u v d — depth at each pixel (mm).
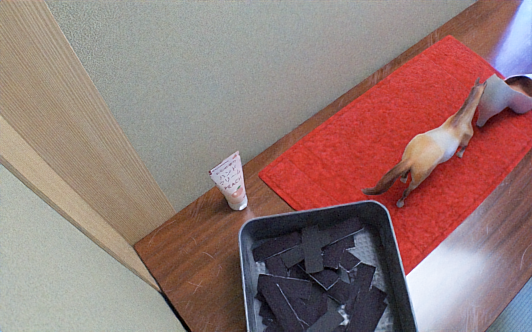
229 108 596
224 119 607
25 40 324
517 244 595
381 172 677
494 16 856
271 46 560
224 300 600
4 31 305
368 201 556
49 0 320
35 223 279
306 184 680
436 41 825
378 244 604
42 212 316
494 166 662
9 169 295
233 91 575
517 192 638
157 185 599
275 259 600
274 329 554
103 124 453
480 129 701
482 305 556
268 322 565
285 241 609
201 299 604
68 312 225
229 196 628
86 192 508
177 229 665
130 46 412
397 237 619
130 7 380
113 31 386
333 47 659
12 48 320
